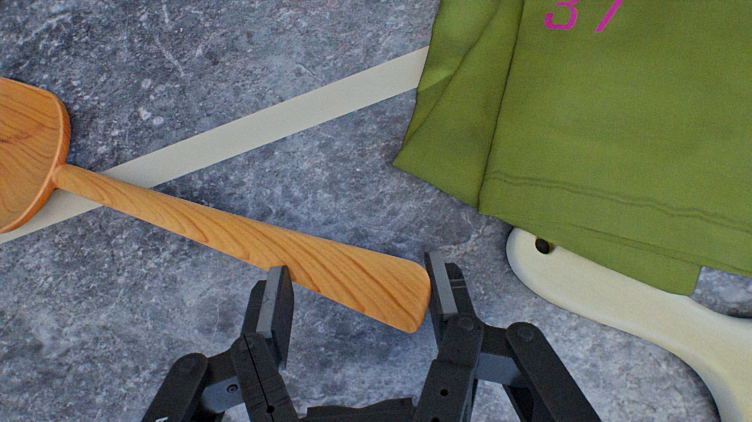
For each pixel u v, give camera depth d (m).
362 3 0.274
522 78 0.231
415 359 0.232
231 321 0.253
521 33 0.242
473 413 0.223
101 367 0.262
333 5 0.278
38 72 0.309
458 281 0.181
